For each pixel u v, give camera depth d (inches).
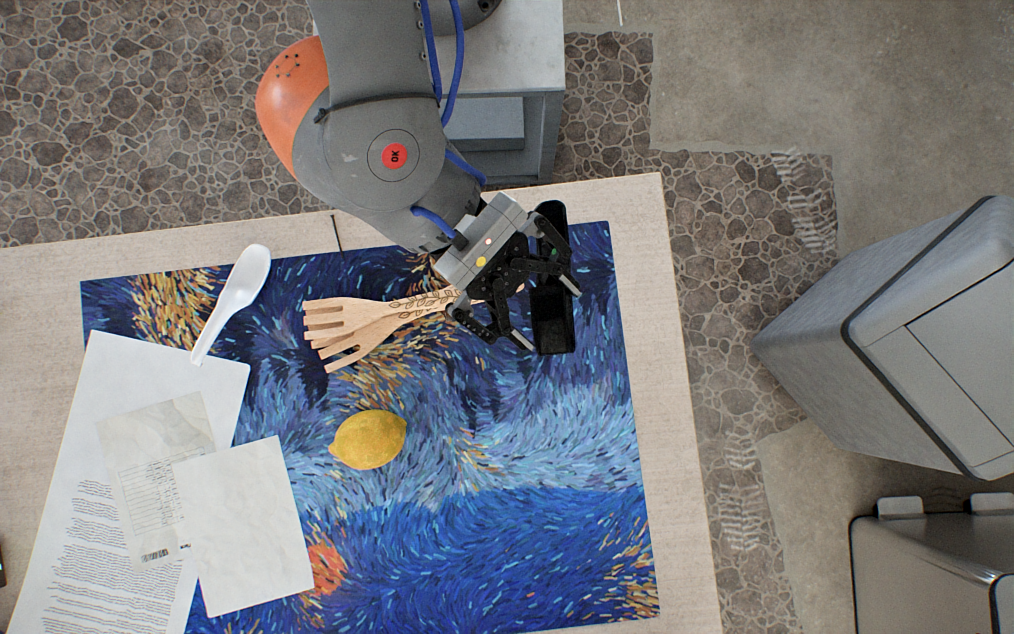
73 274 45.33
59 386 44.77
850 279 69.55
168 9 83.84
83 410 44.62
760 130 83.18
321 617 43.75
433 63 27.58
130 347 44.93
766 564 79.29
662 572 44.11
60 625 43.62
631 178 46.02
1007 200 55.51
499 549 44.12
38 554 43.95
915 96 83.61
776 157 82.89
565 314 34.50
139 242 45.51
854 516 79.81
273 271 45.38
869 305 56.65
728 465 80.11
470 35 52.40
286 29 83.74
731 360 81.03
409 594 43.88
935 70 83.87
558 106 55.81
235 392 44.75
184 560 43.94
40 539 44.02
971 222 55.35
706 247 82.02
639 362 45.10
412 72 25.10
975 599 57.40
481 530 44.21
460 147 75.31
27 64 83.23
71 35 83.53
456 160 27.89
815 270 81.88
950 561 61.47
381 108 24.78
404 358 45.00
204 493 44.20
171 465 44.31
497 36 52.40
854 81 83.71
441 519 44.25
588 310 45.31
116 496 44.17
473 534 44.19
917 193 82.71
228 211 82.02
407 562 44.03
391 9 24.51
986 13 84.44
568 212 45.82
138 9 83.82
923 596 64.97
